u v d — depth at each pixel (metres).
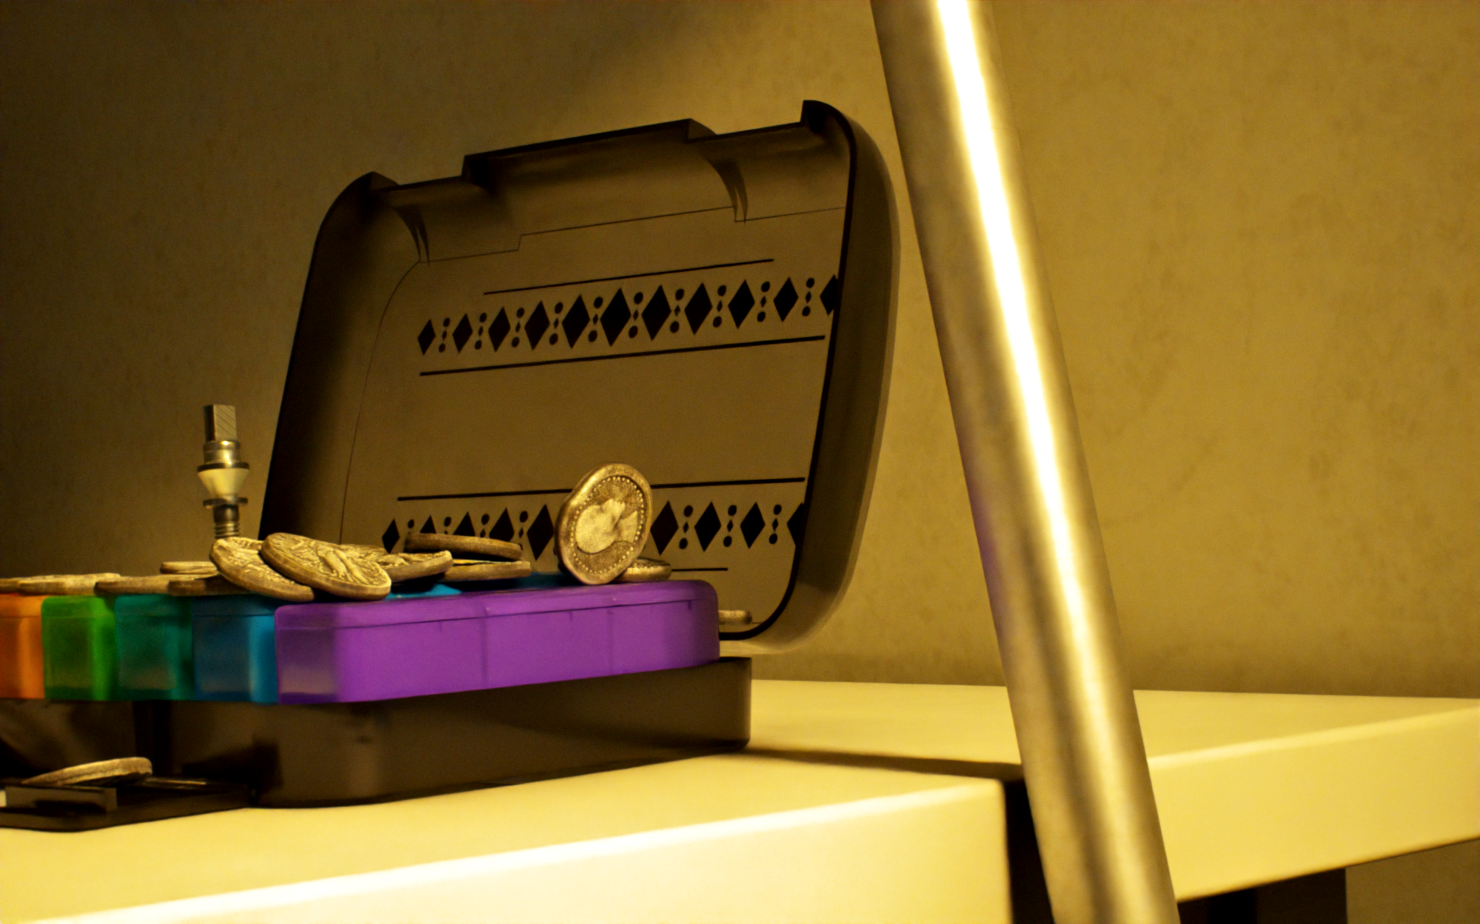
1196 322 0.719
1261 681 0.706
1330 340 0.688
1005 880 0.500
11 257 1.193
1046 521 0.495
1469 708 0.610
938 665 0.790
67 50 1.154
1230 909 0.603
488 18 0.939
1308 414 0.693
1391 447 0.675
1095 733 0.489
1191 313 0.720
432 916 0.413
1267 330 0.702
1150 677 0.732
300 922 0.397
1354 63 0.681
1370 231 0.678
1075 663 0.491
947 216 0.507
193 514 1.086
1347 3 0.682
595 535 0.570
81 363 1.150
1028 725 0.494
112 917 0.377
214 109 1.069
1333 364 0.687
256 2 1.046
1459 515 0.661
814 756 0.562
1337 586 0.688
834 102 0.816
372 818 0.480
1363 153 0.679
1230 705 0.645
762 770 0.538
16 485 1.194
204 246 1.076
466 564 0.570
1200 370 0.718
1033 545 0.495
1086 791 0.487
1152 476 0.731
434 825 0.466
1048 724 0.491
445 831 0.456
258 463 1.051
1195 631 0.721
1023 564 0.495
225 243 1.065
